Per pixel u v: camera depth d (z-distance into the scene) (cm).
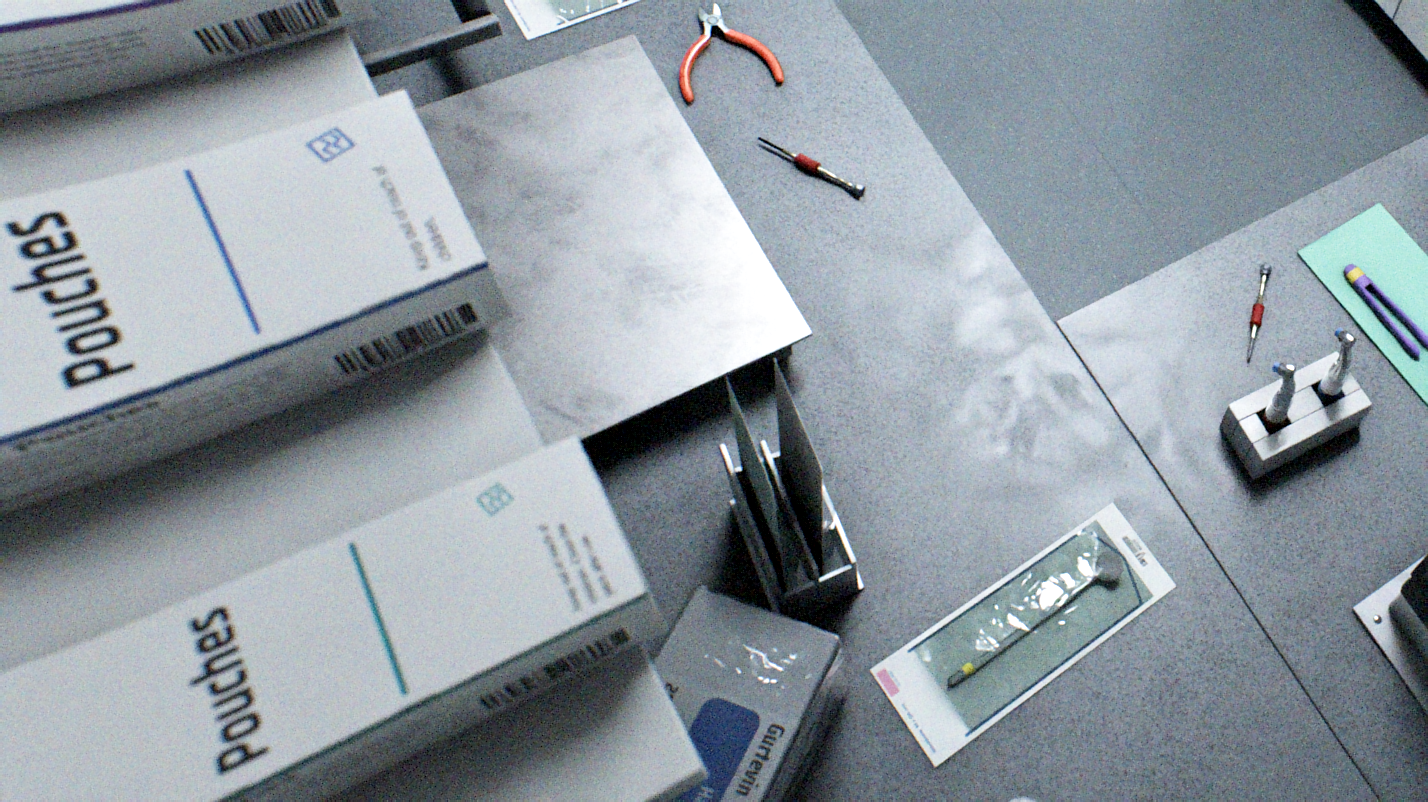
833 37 135.3
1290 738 108.0
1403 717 111.1
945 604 107.4
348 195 57.2
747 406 112.4
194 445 54.9
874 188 126.8
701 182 117.2
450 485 56.5
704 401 111.8
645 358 107.4
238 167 56.7
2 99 60.5
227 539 53.4
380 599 49.0
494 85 117.5
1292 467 121.1
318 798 48.9
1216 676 109.3
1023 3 263.3
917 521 110.5
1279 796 105.4
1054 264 232.6
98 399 50.7
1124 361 123.0
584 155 115.9
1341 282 133.0
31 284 52.6
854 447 112.7
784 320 112.0
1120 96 256.3
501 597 50.0
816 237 122.6
